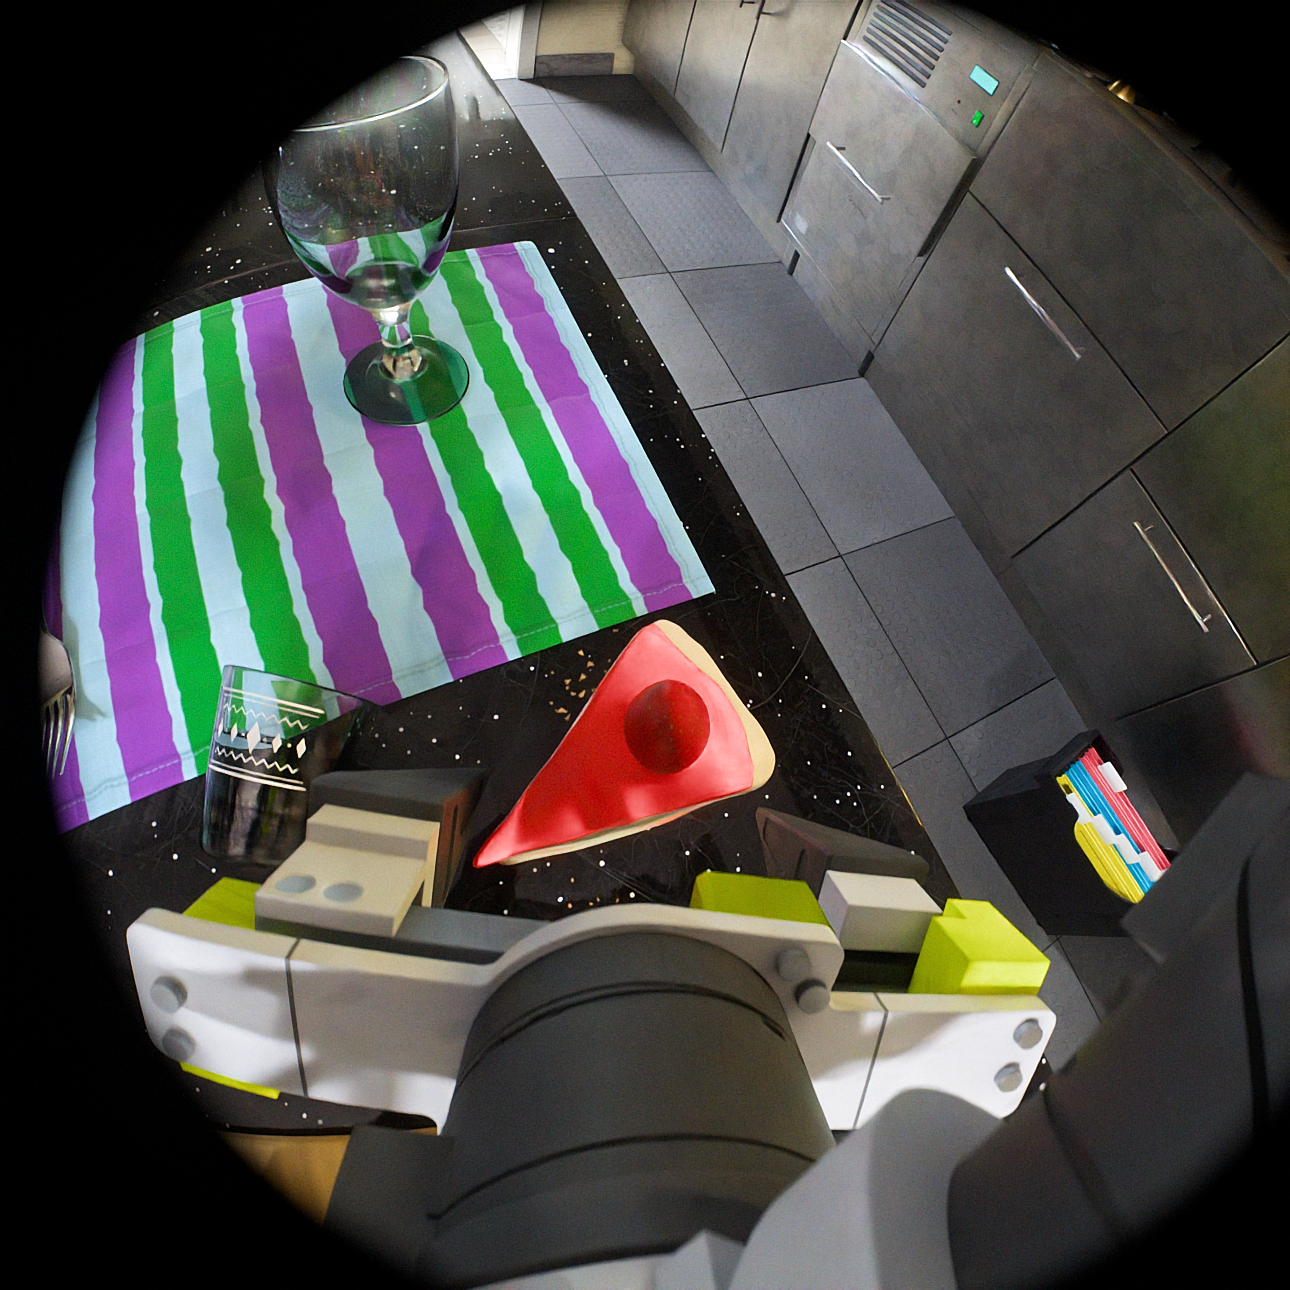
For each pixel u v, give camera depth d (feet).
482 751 0.724
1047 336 3.710
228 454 0.757
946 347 4.431
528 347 0.950
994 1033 0.361
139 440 0.725
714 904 0.334
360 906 0.301
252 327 0.833
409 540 0.786
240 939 0.266
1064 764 3.483
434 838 0.375
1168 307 3.007
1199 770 3.855
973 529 5.174
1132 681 4.103
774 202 5.365
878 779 0.848
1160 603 3.727
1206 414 3.068
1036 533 4.377
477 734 0.729
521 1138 0.189
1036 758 4.627
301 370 0.830
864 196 4.498
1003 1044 0.365
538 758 0.739
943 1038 0.353
